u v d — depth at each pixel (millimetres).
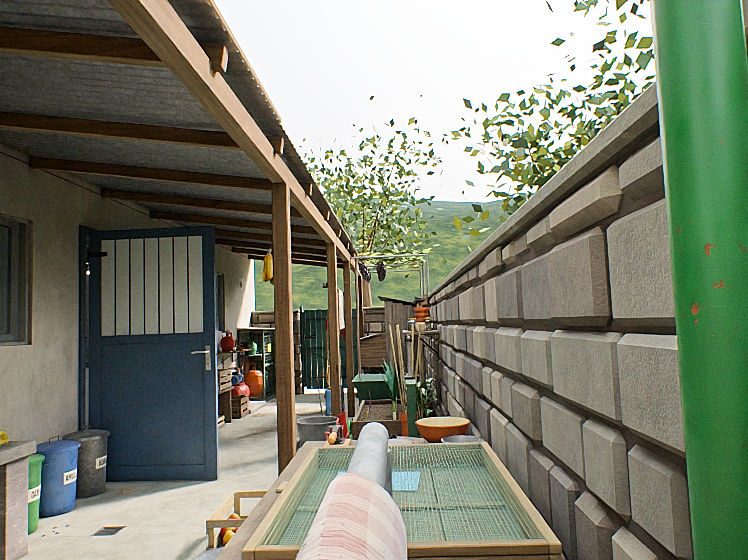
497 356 1840
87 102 2757
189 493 4110
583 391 994
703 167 310
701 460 309
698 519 312
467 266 2531
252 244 7886
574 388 1044
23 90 2681
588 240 917
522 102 10188
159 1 1522
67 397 4357
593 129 9169
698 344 310
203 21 1854
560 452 1193
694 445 314
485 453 1622
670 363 658
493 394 1988
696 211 312
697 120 312
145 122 2980
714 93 309
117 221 5259
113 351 4560
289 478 1650
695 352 311
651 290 727
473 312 2437
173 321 4552
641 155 724
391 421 4297
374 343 7543
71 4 1816
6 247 3793
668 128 328
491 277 2022
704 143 310
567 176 1007
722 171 305
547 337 1247
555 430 1225
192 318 4562
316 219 4424
